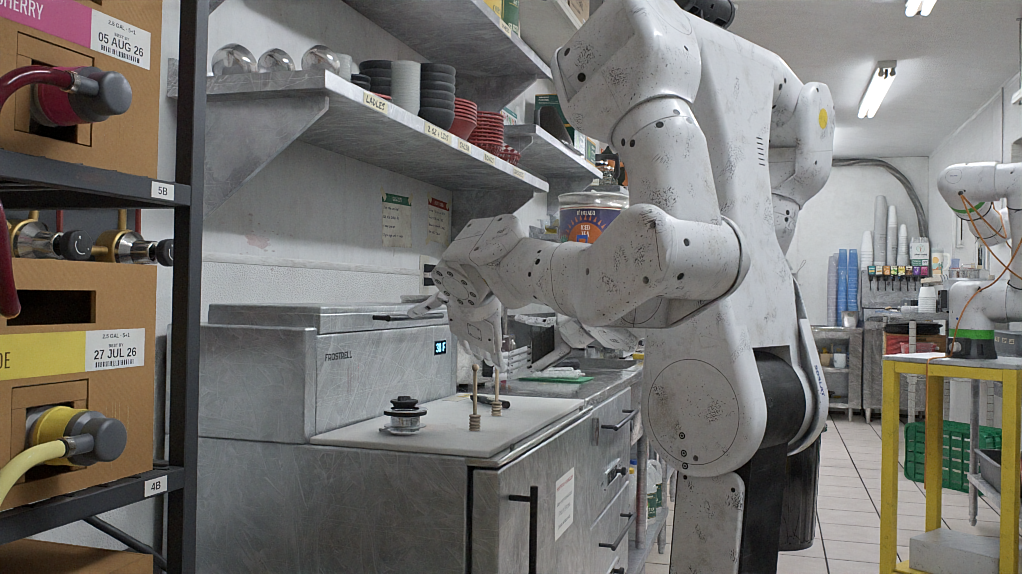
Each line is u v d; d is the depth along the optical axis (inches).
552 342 65.75
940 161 300.46
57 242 42.55
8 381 25.44
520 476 53.64
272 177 69.22
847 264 330.41
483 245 41.37
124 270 30.01
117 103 26.22
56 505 26.63
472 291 43.88
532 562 50.77
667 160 33.00
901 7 159.98
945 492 197.27
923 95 228.14
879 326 302.80
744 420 38.78
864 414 327.78
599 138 36.20
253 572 53.80
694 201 33.11
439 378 74.59
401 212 93.05
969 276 214.87
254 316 55.92
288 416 53.31
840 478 211.27
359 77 75.10
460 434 55.33
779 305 44.02
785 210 49.91
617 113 34.55
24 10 25.75
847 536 159.33
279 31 69.82
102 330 29.03
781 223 49.75
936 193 307.26
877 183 327.91
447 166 86.57
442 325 75.20
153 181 30.67
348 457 52.11
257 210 67.27
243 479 54.12
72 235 41.99
